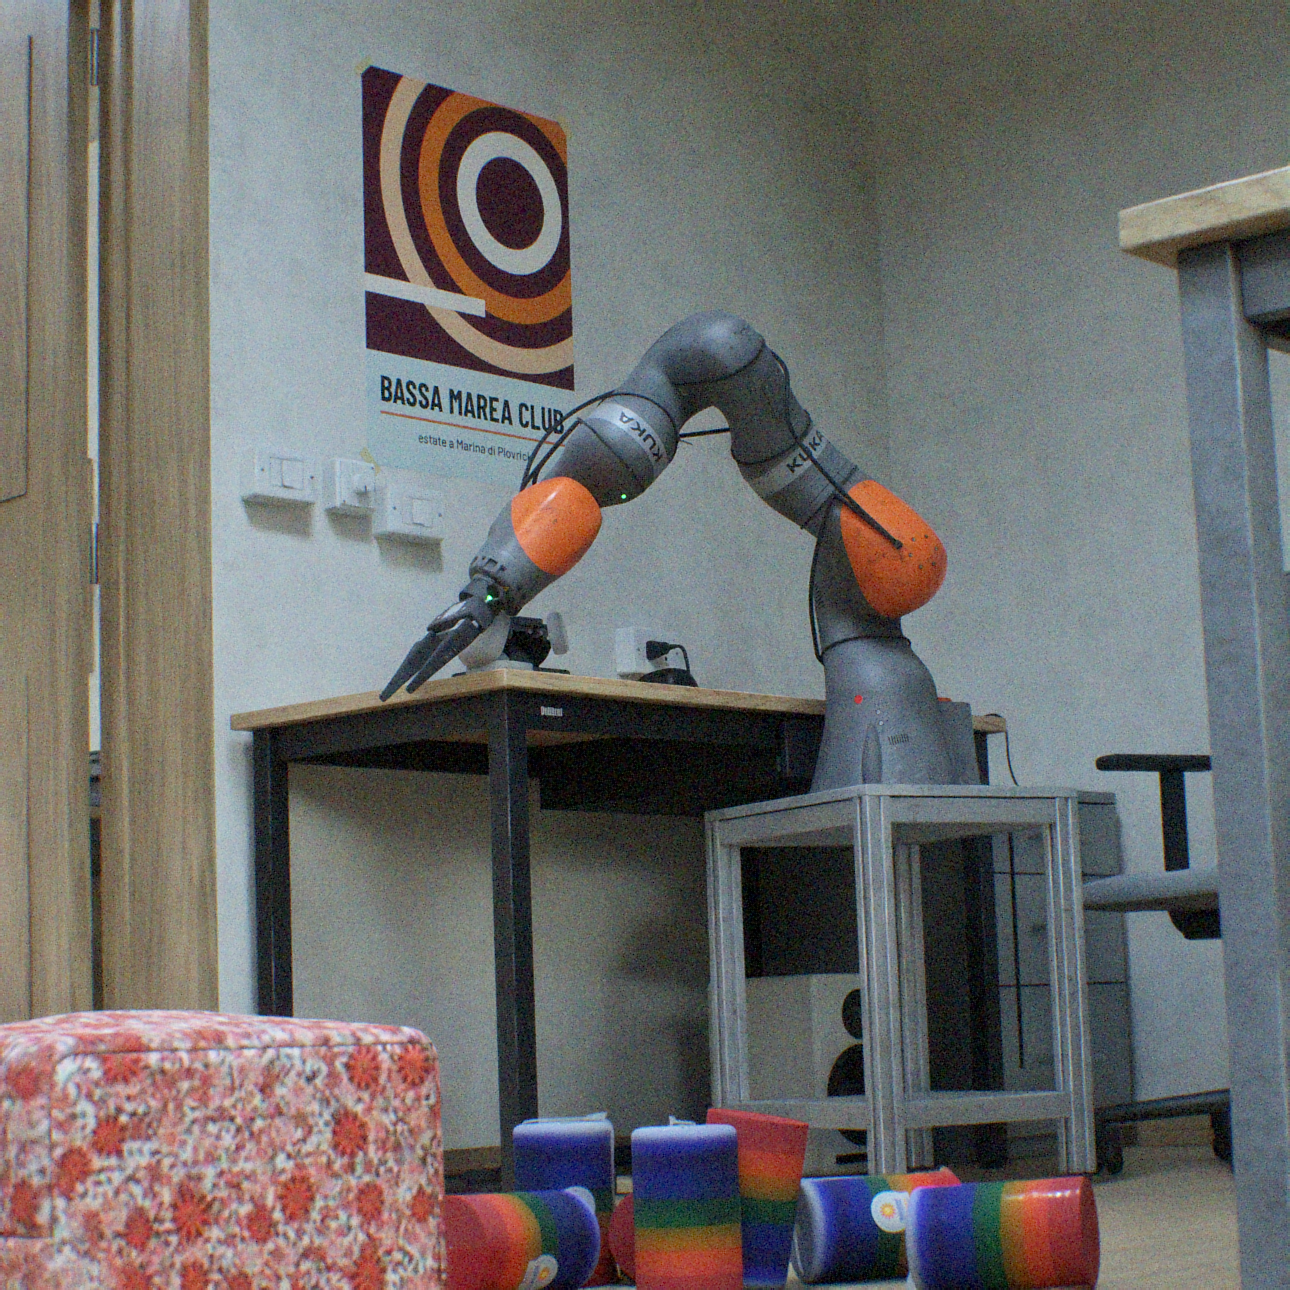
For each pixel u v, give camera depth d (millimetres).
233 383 4311
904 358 5568
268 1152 1855
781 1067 4491
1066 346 5291
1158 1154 4709
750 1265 2563
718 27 5331
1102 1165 4208
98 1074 1760
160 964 4185
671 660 4936
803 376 5393
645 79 5147
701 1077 4924
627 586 4937
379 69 4631
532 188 4878
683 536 5067
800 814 3994
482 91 4814
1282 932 1607
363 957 4367
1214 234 1654
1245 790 1625
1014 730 5308
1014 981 4772
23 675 4405
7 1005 4361
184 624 4207
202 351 4272
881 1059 3791
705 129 5262
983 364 5428
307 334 4440
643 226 5091
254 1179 1843
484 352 4737
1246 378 1656
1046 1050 4819
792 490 4074
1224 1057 4927
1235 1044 1616
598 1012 4748
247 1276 1828
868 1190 2647
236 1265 1823
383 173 4609
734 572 5163
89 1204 1742
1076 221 5296
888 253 5617
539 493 3858
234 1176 1831
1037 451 5321
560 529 3840
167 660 4230
